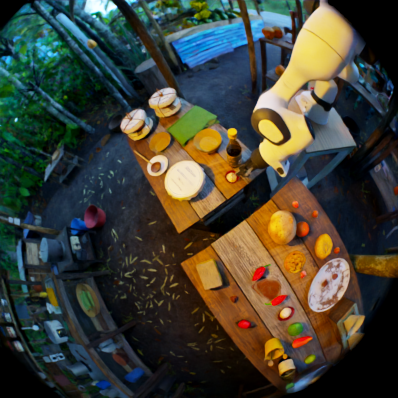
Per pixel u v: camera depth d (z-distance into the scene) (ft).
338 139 1.233
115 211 5.924
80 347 1.703
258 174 1.970
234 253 1.436
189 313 3.553
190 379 2.106
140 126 2.727
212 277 1.338
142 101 7.966
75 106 9.796
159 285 4.241
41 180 8.900
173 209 2.312
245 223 1.497
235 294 1.261
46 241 3.690
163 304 3.944
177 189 2.119
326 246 0.961
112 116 8.327
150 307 4.040
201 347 2.859
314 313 0.715
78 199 7.351
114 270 5.044
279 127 0.881
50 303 2.589
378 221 1.392
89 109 10.058
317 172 3.371
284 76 0.765
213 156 2.341
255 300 1.145
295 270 1.051
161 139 2.876
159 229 4.917
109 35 4.739
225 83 6.035
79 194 7.448
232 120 5.198
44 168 8.508
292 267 1.085
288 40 2.130
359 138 2.530
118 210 5.875
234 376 1.691
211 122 2.510
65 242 4.368
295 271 1.059
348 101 2.900
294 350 0.537
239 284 1.290
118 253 5.213
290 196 1.369
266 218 1.419
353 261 0.770
